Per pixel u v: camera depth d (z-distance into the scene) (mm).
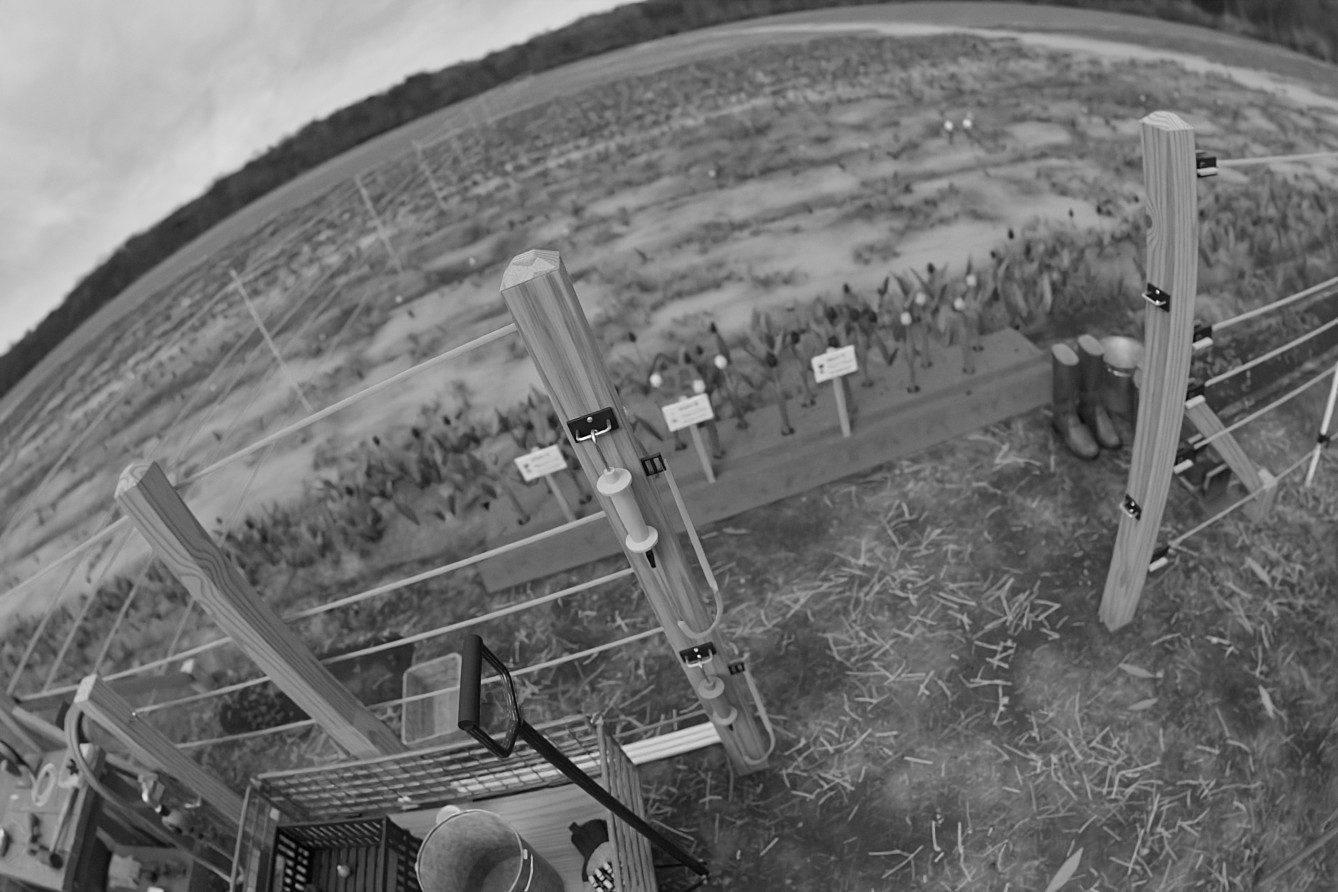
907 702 1769
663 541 1208
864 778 1630
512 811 1469
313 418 1078
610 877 1202
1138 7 48016
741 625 2202
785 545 2426
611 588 2528
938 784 1533
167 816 1224
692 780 1795
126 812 1791
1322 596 1303
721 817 1672
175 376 8922
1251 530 1643
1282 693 1185
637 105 14015
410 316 5998
